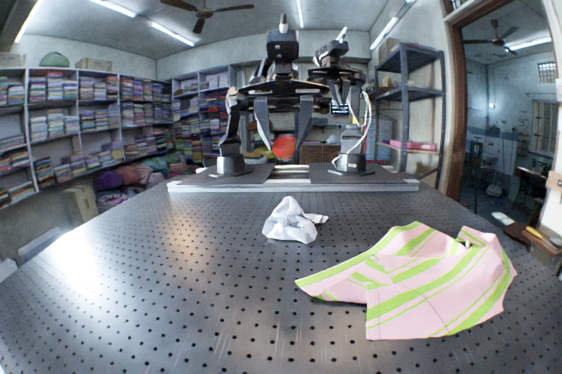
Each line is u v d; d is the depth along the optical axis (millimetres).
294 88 302
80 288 234
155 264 351
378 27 2346
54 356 89
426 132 1599
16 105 699
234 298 286
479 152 1363
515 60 1801
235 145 895
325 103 315
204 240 452
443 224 467
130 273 312
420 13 1190
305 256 394
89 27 1274
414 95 1556
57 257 295
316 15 2410
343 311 257
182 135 3859
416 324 208
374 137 2275
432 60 1247
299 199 700
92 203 1748
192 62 3326
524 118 2012
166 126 4108
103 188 2237
